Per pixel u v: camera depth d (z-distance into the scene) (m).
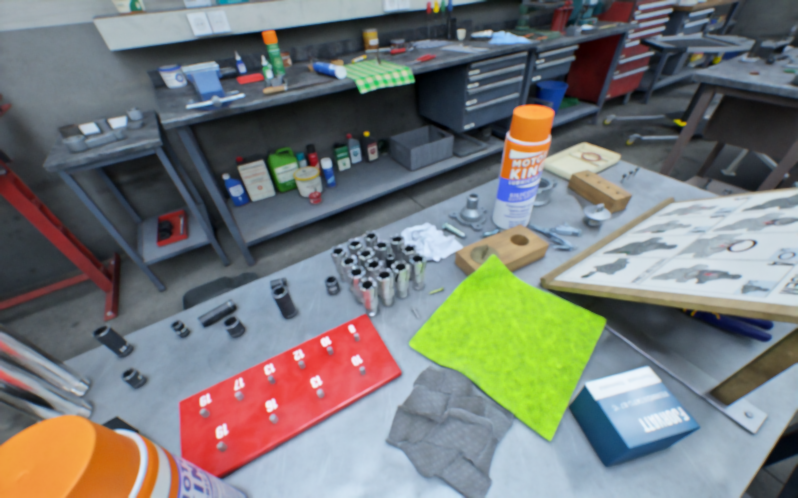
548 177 0.887
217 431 0.423
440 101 2.359
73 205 1.828
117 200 1.928
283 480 0.388
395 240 0.621
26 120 1.553
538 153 0.598
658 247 0.557
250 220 2.018
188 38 1.576
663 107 3.555
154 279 1.775
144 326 1.655
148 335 0.559
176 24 1.526
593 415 0.383
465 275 0.626
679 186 0.820
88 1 1.456
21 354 0.409
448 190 2.491
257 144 2.183
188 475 0.272
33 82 1.499
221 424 0.429
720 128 1.657
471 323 0.537
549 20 2.949
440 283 0.614
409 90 2.582
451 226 0.722
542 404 0.434
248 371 0.485
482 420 0.395
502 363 0.481
